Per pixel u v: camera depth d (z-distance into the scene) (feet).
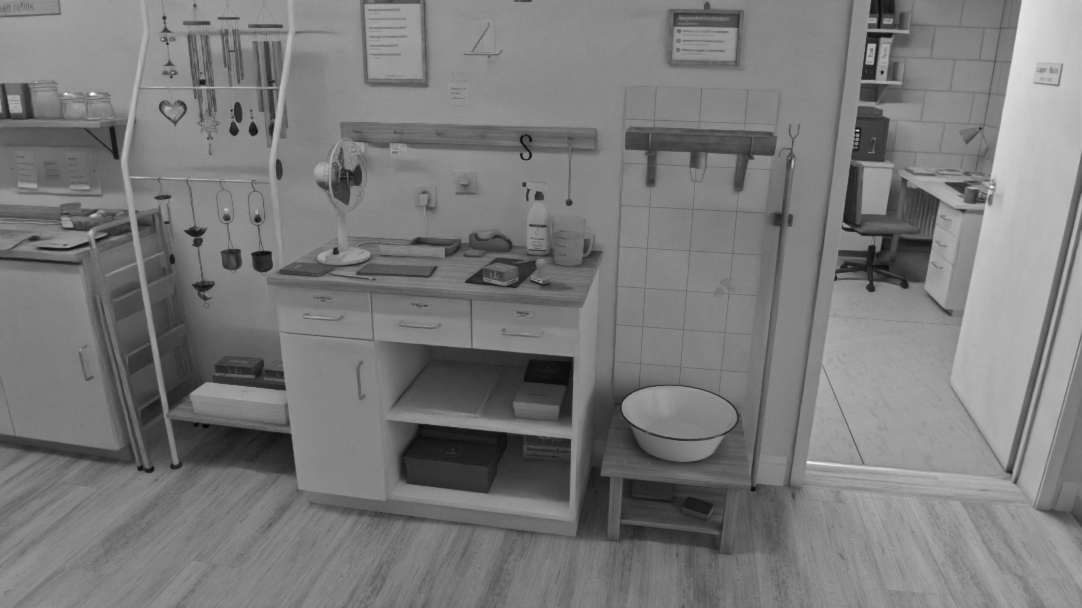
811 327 8.564
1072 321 8.210
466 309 7.387
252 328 9.977
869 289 16.808
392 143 8.599
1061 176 8.621
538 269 7.421
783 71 7.734
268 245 9.523
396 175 8.897
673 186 8.311
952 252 15.009
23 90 9.043
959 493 9.078
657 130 7.491
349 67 8.574
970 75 18.643
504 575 7.632
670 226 8.463
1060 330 8.465
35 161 9.743
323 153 8.976
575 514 8.101
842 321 14.972
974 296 11.295
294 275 7.649
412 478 8.563
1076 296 8.159
